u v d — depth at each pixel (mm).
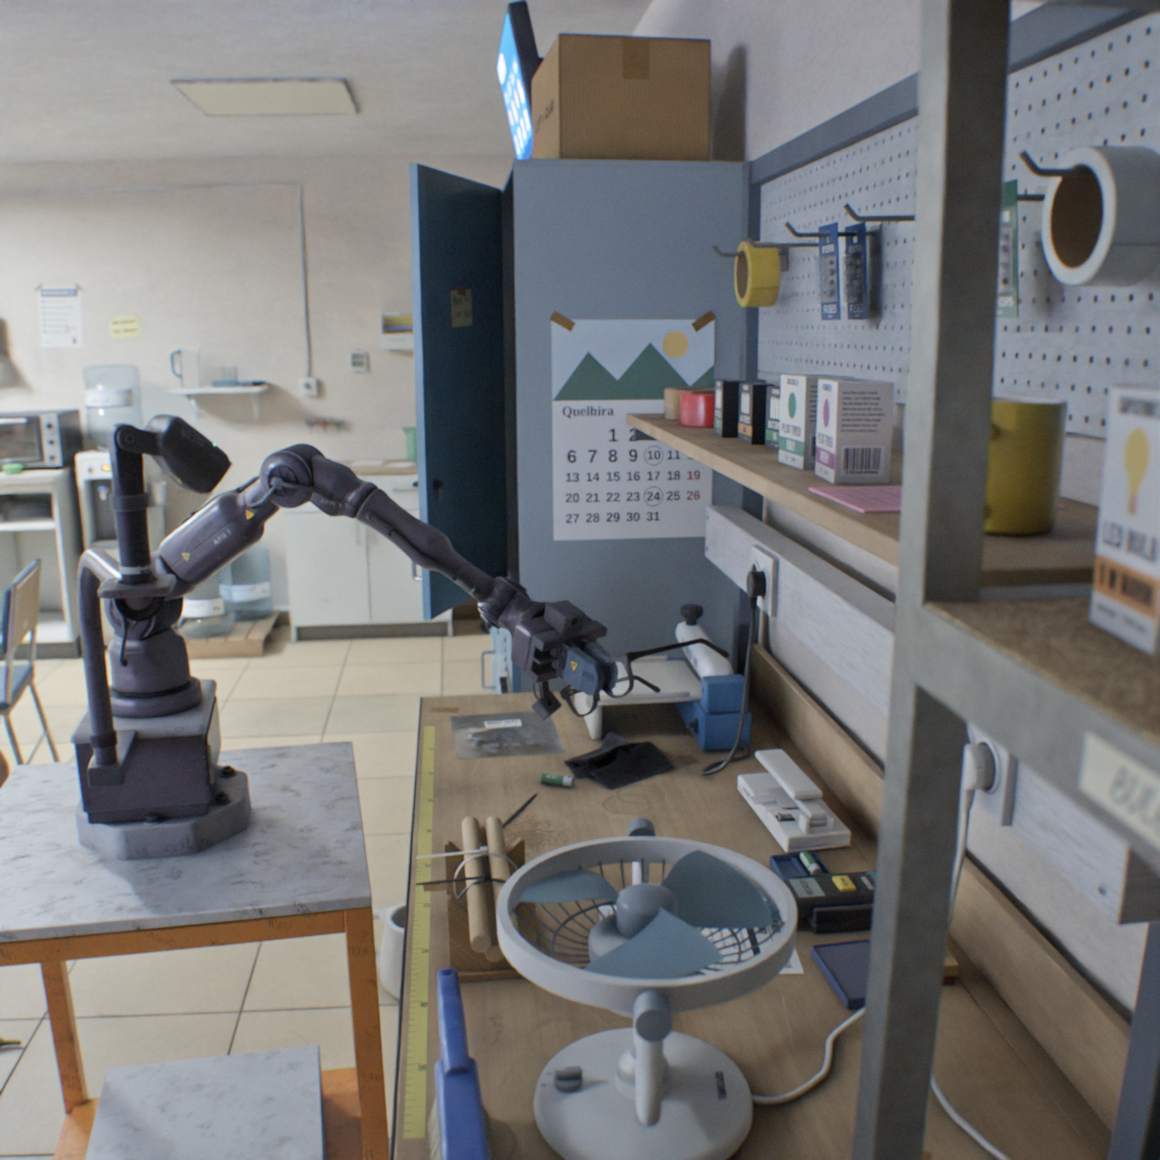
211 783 1443
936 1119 907
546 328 1988
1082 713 435
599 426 2038
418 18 3004
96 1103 1857
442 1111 842
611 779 1624
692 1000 773
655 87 1941
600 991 776
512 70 2474
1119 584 519
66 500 5181
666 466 2068
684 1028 1043
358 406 5667
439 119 4500
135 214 5333
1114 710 420
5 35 2998
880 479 1044
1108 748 416
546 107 2066
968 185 544
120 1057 2325
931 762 616
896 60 1333
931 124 550
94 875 1378
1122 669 471
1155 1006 783
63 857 1425
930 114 550
